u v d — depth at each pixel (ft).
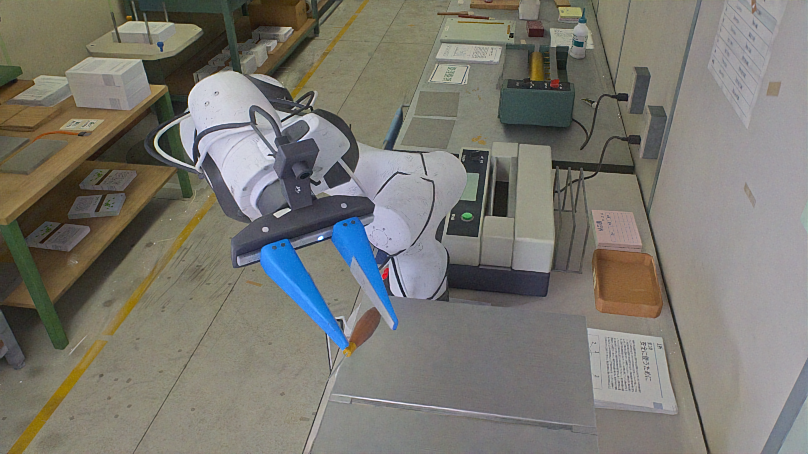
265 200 2.086
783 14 3.138
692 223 4.322
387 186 3.548
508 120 6.889
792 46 3.007
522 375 2.807
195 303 8.880
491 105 7.532
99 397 7.527
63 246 8.832
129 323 8.564
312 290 1.900
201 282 9.256
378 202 3.409
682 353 4.233
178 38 11.207
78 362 7.992
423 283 3.812
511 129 7.003
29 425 7.205
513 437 2.541
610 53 8.591
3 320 7.547
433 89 7.948
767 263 3.078
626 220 5.395
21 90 7.674
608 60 8.717
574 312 4.571
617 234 5.230
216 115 2.218
